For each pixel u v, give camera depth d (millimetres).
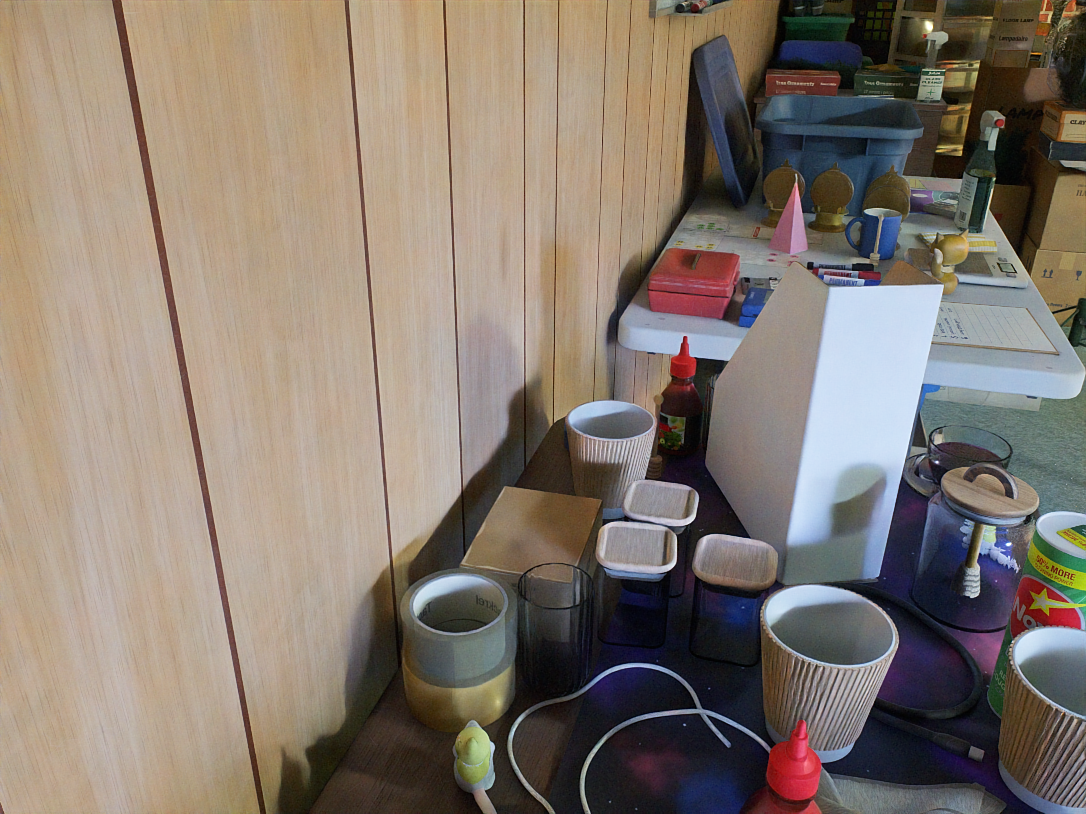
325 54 610
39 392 413
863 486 883
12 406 400
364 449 747
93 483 454
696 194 2688
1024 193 3763
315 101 606
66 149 410
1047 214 3539
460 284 910
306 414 648
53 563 435
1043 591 708
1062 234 3551
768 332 924
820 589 752
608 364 1714
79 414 439
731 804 689
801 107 2705
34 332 406
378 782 710
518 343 1130
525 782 705
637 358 2034
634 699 787
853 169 2249
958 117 5232
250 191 549
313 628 701
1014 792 697
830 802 667
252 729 633
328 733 751
